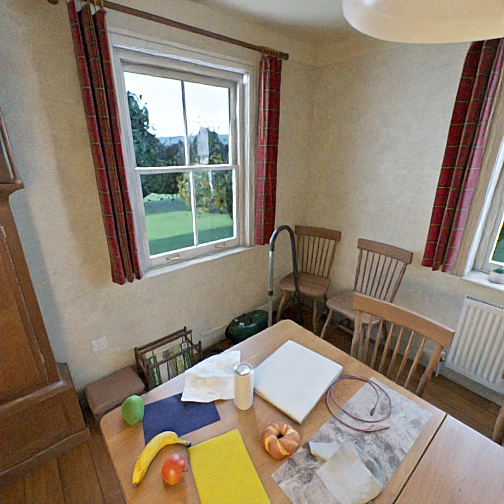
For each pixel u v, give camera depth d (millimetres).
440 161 1852
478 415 1806
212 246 2246
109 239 1558
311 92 2425
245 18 1731
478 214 1749
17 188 1138
